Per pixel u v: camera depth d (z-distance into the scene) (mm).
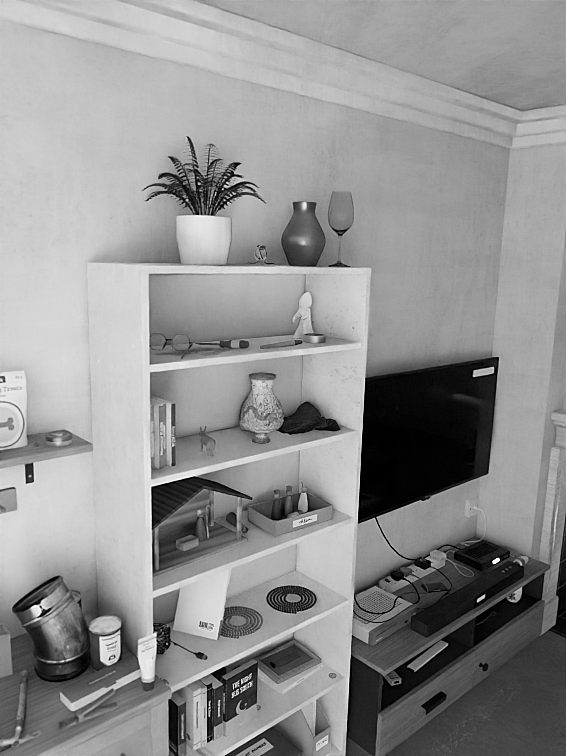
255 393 1880
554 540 3134
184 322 1890
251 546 1908
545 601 3198
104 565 1791
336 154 2224
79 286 1682
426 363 2780
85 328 1711
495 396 2970
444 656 2571
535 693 2771
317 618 2101
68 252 1647
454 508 3131
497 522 3213
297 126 2088
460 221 2781
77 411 1734
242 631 1992
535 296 2940
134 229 1761
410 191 2523
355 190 2316
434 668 2494
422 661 2523
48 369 1661
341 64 2047
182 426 1945
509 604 2975
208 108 1855
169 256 1847
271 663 2240
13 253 1557
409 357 2691
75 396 1723
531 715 2636
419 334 2713
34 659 1607
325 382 2173
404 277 2584
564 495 3127
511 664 2968
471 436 2882
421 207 2585
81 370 1723
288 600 2183
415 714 2381
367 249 2409
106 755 1432
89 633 1723
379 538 2754
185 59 1757
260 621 2053
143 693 1495
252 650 1920
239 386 2070
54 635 1505
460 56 2073
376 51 2049
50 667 1516
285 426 2053
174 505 1735
